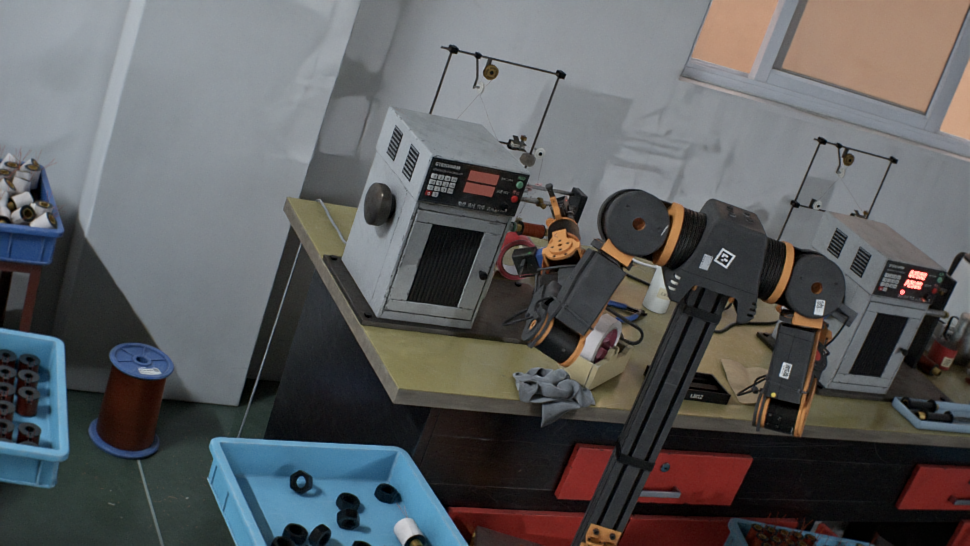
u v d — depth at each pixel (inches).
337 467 90.46
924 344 122.03
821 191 161.23
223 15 115.55
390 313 93.65
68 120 120.89
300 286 139.54
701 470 102.70
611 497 87.52
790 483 108.93
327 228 106.55
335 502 88.32
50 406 86.11
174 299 127.35
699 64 150.99
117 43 119.22
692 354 83.43
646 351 105.64
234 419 133.82
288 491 87.56
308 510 86.34
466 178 90.49
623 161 147.64
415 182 90.32
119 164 118.47
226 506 82.58
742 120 151.25
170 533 112.71
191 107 118.61
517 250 89.65
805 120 154.86
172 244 124.46
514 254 89.36
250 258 128.46
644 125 146.38
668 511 104.60
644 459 86.36
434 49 132.24
